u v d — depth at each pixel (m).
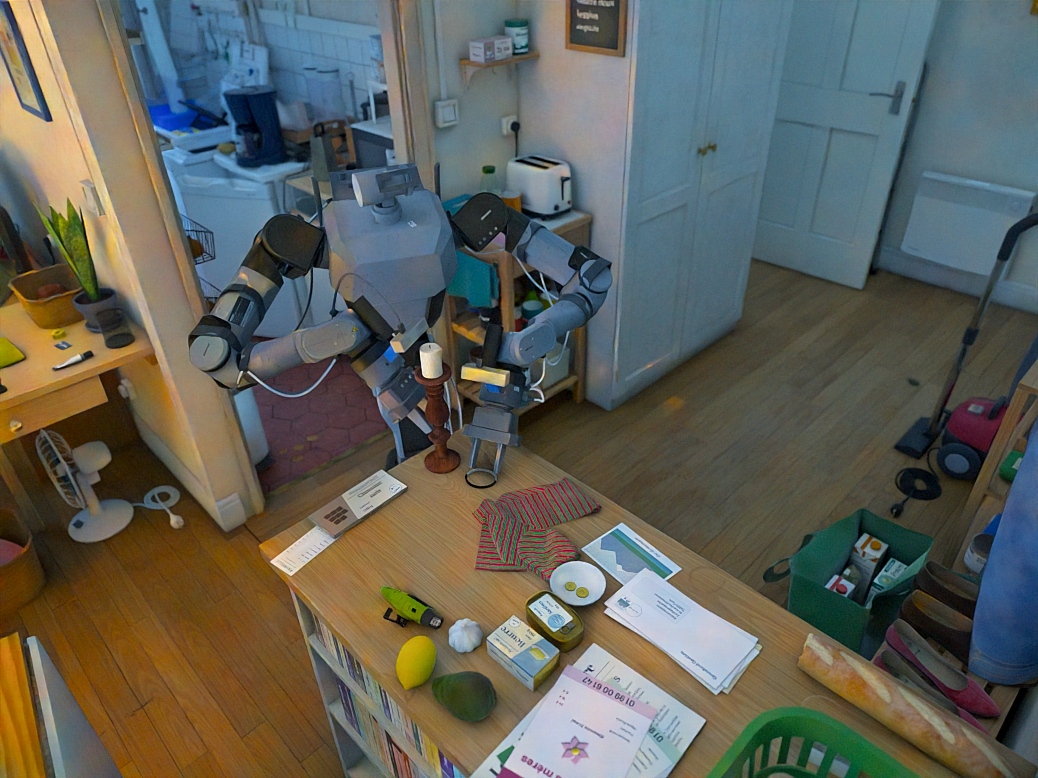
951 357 3.407
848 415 3.047
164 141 2.078
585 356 3.074
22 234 3.163
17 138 2.448
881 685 1.034
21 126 2.333
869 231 3.819
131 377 2.716
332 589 1.254
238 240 3.385
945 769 0.978
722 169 2.956
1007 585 1.161
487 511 1.389
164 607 2.286
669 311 3.099
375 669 1.123
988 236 3.670
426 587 1.254
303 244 1.479
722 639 1.147
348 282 1.515
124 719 1.974
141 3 3.946
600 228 2.716
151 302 2.071
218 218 3.345
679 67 2.494
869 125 3.602
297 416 3.121
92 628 2.225
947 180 3.701
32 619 2.257
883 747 1.004
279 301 3.531
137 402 2.833
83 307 2.184
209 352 1.382
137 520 2.612
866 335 3.590
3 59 2.072
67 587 2.361
